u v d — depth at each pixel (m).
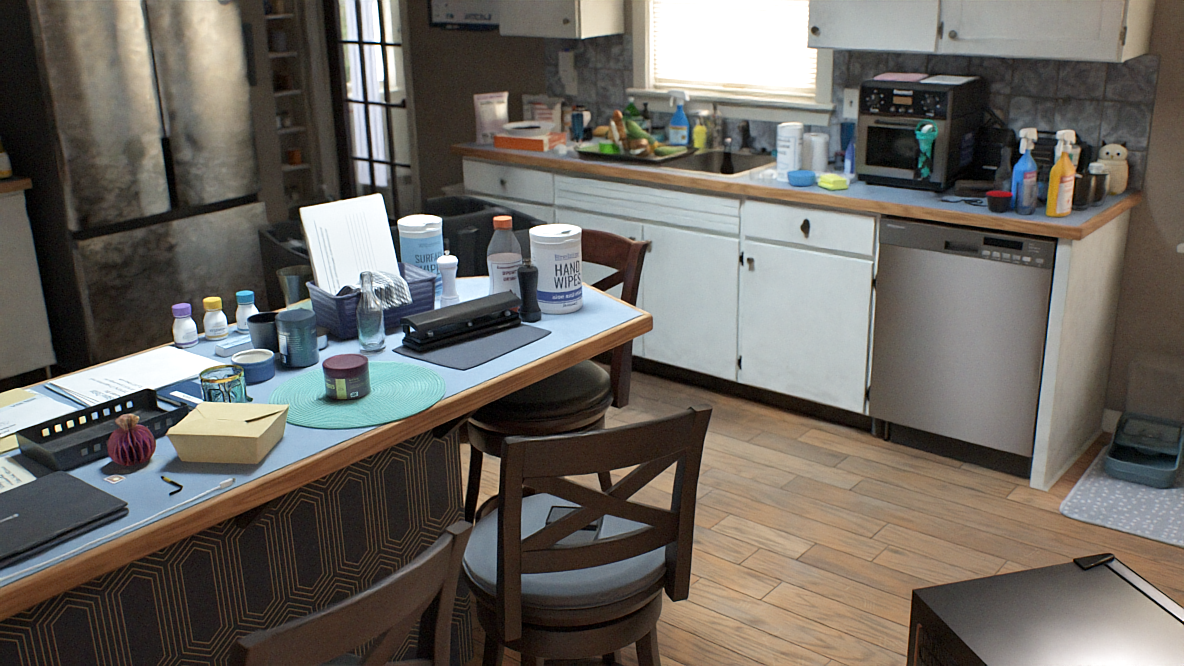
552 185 4.884
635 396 4.699
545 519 2.351
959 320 3.850
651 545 2.130
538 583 2.130
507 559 2.033
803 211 4.129
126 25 4.655
